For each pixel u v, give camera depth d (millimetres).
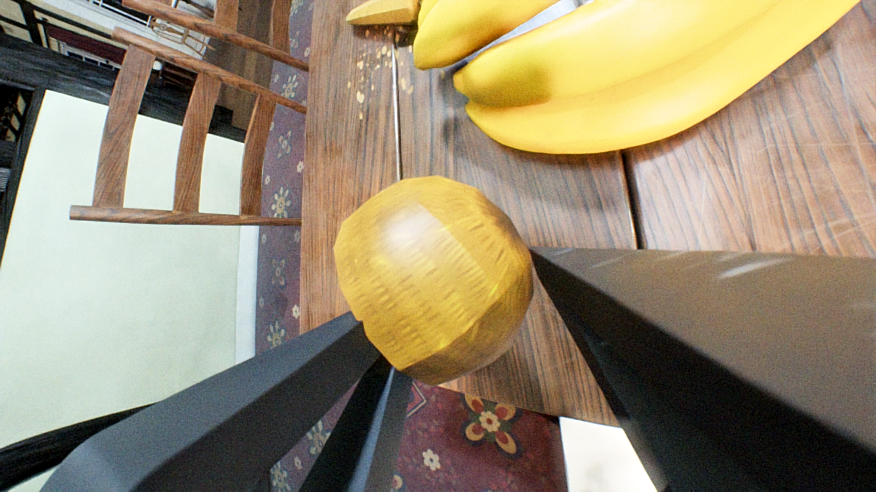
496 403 779
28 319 991
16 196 1021
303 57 1919
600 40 86
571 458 193
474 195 64
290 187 1757
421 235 53
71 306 1119
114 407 1161
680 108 93
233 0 613
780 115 91
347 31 312
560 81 103
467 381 166
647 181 121
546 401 135
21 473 904
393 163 235
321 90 328
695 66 88
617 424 112
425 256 52
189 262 1593
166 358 1398
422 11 165
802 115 87
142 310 1357
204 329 1589
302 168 1693
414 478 904
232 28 591
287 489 1386
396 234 55
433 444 885
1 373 908
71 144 1208
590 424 190
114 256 1300
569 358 132
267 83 2286
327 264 274
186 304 1538
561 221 146
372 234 58
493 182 176
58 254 1114
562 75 101
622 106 105
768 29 77
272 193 1913
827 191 82
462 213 57
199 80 569
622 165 131
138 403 1244
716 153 103
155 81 4770
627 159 129
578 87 101
